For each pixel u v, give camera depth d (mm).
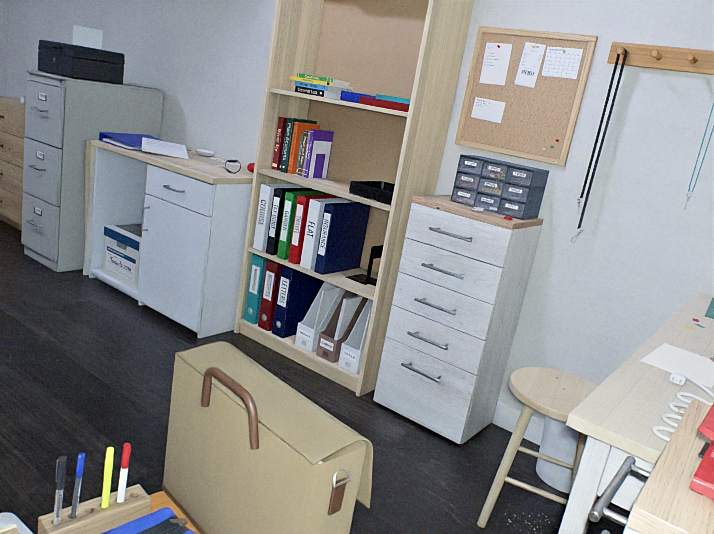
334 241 2561
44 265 3355
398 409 2387
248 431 854
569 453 2033
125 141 2995
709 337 1470
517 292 2252
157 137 3536
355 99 2473
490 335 2158
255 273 2820
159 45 3486
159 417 2099
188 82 3370
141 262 2954
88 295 3048
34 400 2067
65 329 2633
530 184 2102
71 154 3159
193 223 2686
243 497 875
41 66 3222
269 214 2731
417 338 2298
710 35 1882
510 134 2291
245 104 3124
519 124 2266
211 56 3237
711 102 1901
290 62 2674
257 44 3029
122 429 1993
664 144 1994
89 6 3862
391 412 2415
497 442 2327
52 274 3243
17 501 1597
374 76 2611
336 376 2583
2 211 3941
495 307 2117
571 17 2124
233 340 2824
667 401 1044
